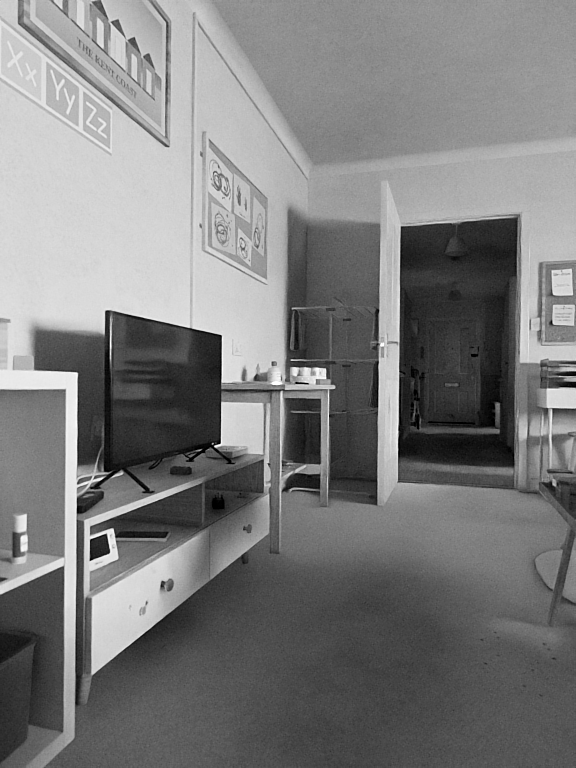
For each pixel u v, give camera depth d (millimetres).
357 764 1074
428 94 3265
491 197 4009
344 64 2968
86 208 1763
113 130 1897
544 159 3905
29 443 1133
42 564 1062
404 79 3107
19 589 1142
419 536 2707
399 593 1961
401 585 2040
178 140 2344
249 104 3149
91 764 1067
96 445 1827
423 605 1856
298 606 1837
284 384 2361
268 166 3483
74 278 1711
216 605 1838
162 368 1692
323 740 1146
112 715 1225
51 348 1616
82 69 1702
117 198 1924
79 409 1741
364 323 4286
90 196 1781
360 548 2497
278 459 2398
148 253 2124
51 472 1117
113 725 1189
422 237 6409
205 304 2619
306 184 4384
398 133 3773
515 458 4005
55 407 1114
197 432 1931
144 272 2098
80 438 1747
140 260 2071
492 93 3246
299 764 1073
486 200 4020
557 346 3883
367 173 4276
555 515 3180
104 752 1102
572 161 3852
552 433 3894
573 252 3851
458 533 2769
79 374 1739
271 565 2250
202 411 1967
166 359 1715
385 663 1466
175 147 2320
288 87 3204
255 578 2098
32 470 1131
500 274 8475
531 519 3078
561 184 3873
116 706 1259
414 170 4170
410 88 3201
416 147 3992
